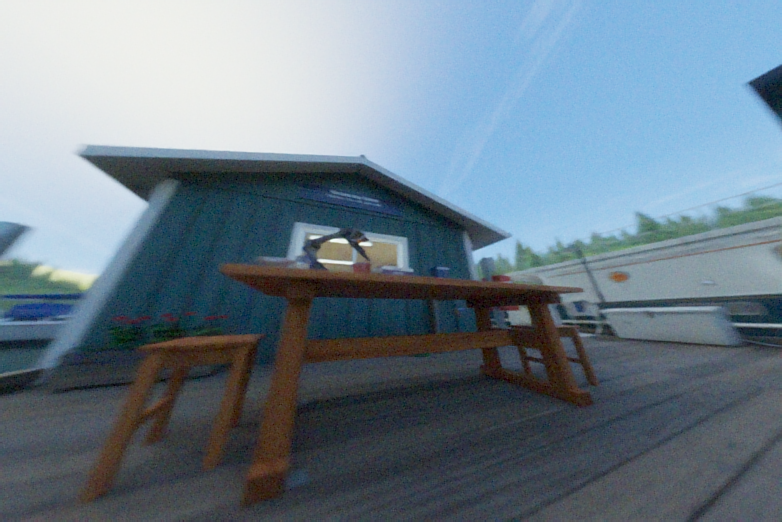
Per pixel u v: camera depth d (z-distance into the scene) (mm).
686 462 588
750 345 2600
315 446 675
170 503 474
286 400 595
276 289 943
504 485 514
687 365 1655
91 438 731
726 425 777
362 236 1133
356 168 3098
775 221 2755
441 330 2578
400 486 514
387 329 2348
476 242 3977
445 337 1144
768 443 673
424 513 444
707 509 449
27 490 513
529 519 429
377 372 1536
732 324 2935
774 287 2720
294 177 2730
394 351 1009
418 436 725
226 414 632
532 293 1230
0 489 517
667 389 1143
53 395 1140
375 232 2864
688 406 936
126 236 1803
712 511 443
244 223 2256
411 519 431
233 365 684
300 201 2610
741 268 2950
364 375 1463
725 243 3097
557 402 991
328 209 2737
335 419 849
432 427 782
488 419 837
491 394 1097
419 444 680
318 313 2148
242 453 644
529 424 796
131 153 1805
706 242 3250
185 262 1909
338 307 2249
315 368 1669
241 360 698
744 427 763
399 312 2490
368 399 1046
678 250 3457
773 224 2765
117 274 1679
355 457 621
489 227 3309
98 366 1268
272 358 1847
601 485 512
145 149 1863
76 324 1484
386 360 1938
